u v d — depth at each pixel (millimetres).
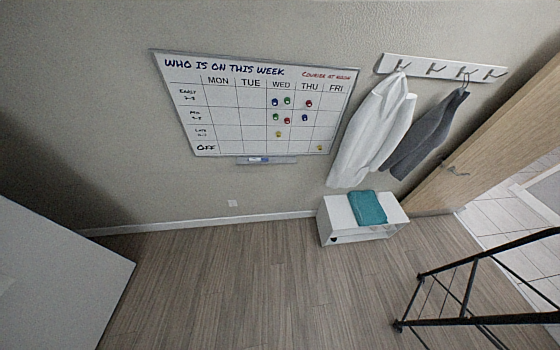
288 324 1247
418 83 927
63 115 769
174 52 651
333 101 909
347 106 939
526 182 2548
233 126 925
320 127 1020
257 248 1591
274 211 1705
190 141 951
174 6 577
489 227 2078
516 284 1638
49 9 540
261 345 1156
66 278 885
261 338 1180
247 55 712
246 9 610
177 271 1393
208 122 885
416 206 1785
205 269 1425
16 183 993
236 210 1581
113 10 563
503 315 700
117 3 553
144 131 884
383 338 1254
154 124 865
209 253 1514
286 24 658
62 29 576
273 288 1389
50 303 820
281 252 1591
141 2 559
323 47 733
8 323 687
